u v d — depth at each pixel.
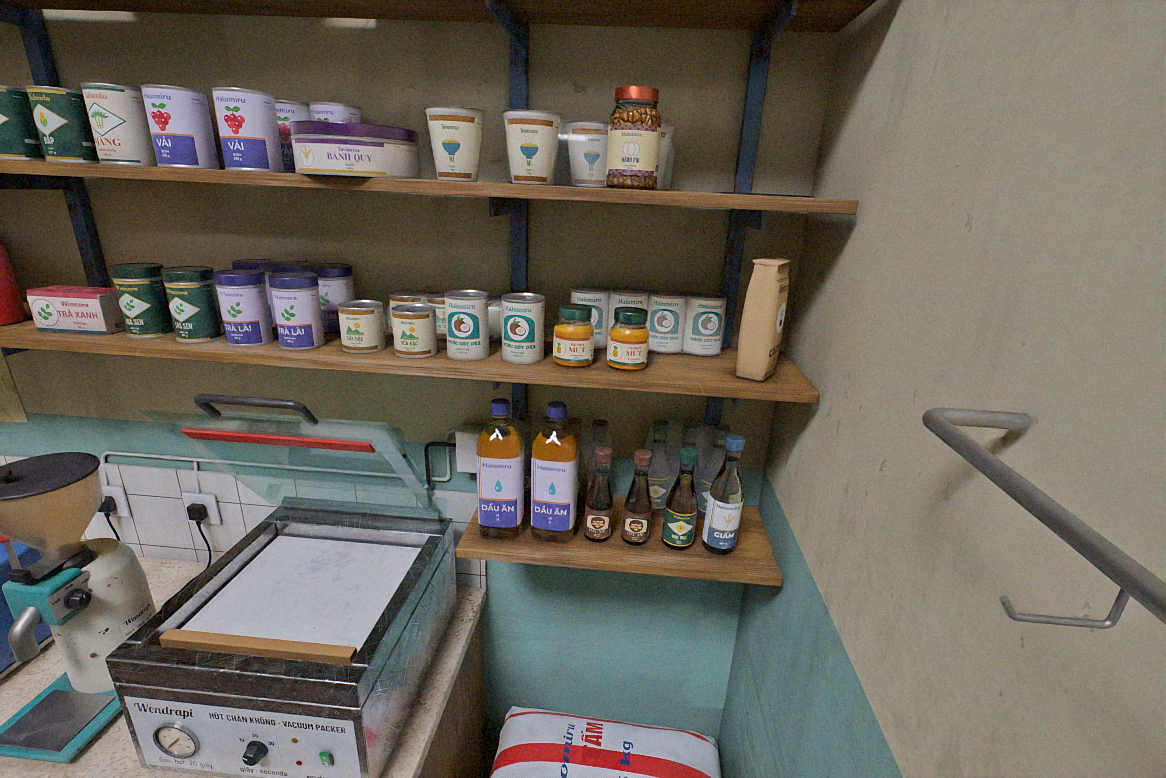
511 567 1.385
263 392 1.273
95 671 1.031
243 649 0.889
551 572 1.380
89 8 0.989
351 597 1.035
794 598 0.972
